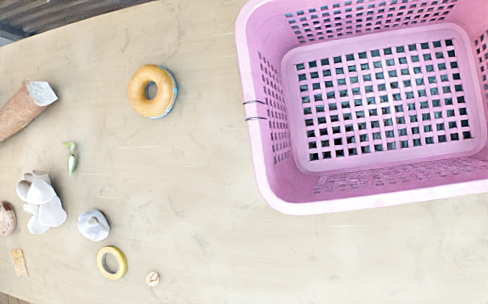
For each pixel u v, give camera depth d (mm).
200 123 536
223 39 522
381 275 452
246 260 516
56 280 652
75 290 634
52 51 644
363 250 461
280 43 365
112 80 591
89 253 617
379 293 453
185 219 547
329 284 476
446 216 423
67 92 628
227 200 524
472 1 282
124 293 592
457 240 418
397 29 352
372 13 316
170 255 558
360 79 372
